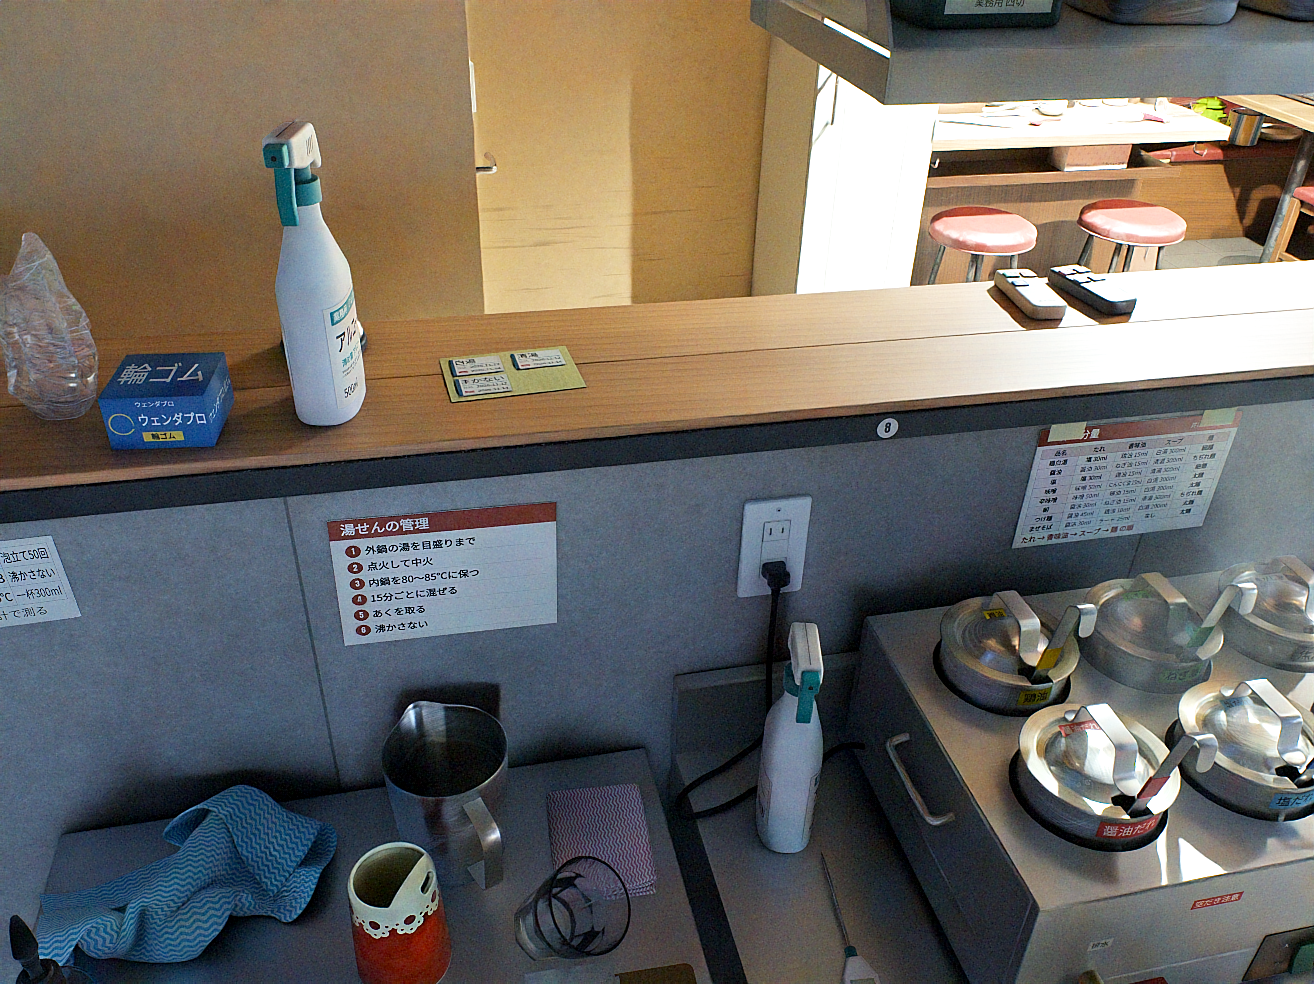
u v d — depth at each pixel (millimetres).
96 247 1991
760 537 1106
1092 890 864
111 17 1802
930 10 631
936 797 1013
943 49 596
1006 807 933
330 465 945
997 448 1120
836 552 1148
